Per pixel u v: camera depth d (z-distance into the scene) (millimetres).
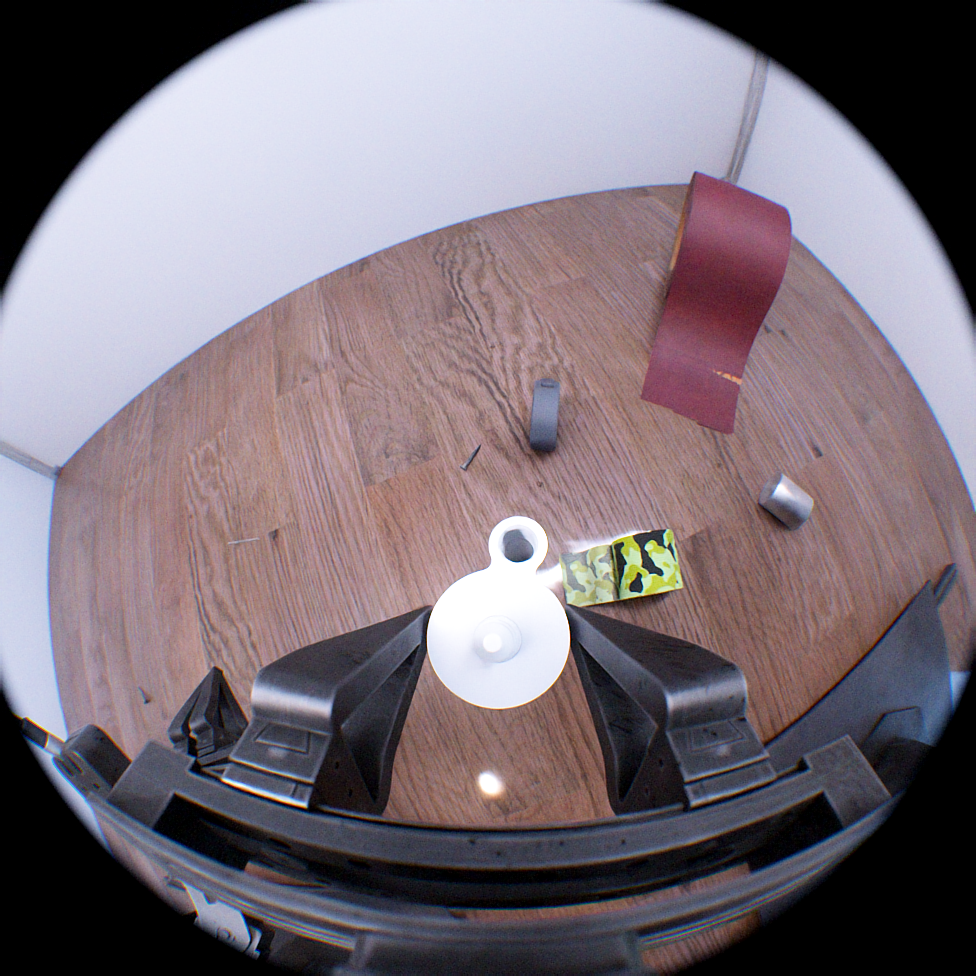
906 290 294
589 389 400
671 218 498
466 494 377
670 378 392
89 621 380
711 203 274
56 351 330
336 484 398
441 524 370
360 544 373
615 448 375
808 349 390
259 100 232
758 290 301
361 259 527
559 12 210
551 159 458
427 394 421
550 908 224
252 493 408
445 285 479
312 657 78
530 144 424
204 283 427
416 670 117
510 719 304
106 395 470
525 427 394
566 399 399
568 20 223
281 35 162
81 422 471
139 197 251
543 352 423
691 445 367
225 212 349
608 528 350
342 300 496
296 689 64
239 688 334
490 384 416
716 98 343
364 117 315
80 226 218
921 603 238
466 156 421
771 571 314
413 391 424
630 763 81
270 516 395
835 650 272
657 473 362
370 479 395
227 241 390
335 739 62
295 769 52
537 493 369
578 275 461
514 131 397
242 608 363
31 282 213
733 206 267
